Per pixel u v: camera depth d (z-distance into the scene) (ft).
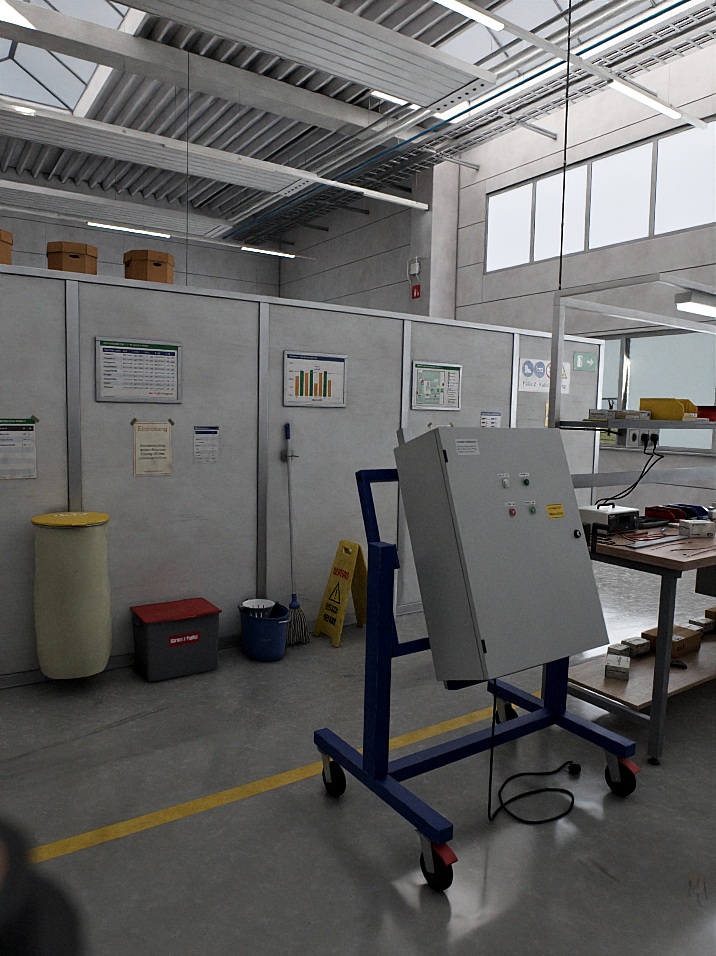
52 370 10.789
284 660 12.358
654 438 9.933
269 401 13.040
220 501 12.664
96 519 10.328
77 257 22.380
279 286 51.875
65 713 9.942
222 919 5.935
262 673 11.715
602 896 6.307
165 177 41.474
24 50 31.830
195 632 11.491
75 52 24.907
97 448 11.308
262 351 12.818
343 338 13.851
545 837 7.228
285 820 7.461
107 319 11.195
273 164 31.892
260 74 28.313
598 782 8.356
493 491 7.162
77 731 9.395
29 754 8.712
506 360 16.574
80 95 33.120
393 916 6.025
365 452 14.438
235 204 46.717
